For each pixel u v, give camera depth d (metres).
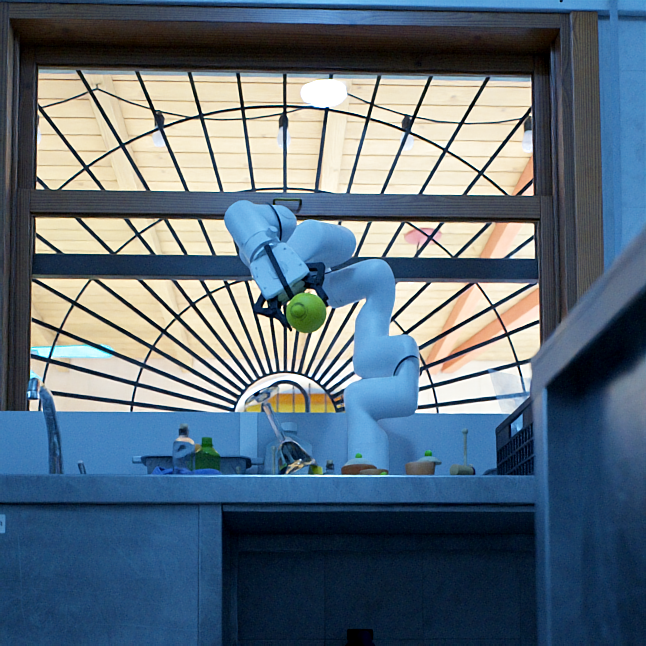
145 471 2.388
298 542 2.325
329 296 2.304
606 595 0.854
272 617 2.412
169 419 2.399
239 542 2.320
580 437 0.926
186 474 1.656
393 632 2.420
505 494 1.672
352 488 1.663
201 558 1.660
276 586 2.418
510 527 2.229
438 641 2.422
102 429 2.392
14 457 2.379
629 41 2.552
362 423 2.196
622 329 0.813
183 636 1.653
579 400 0.929
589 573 0.900
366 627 2.419
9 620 1.644
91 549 1.658
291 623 2.413
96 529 1.660
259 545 2.321
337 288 2.285
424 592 2.430
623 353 0.811
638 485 0.778
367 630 2.284
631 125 2.536
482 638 2.427
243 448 2.398
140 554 1.660
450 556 2.439
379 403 2.192
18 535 1.655
